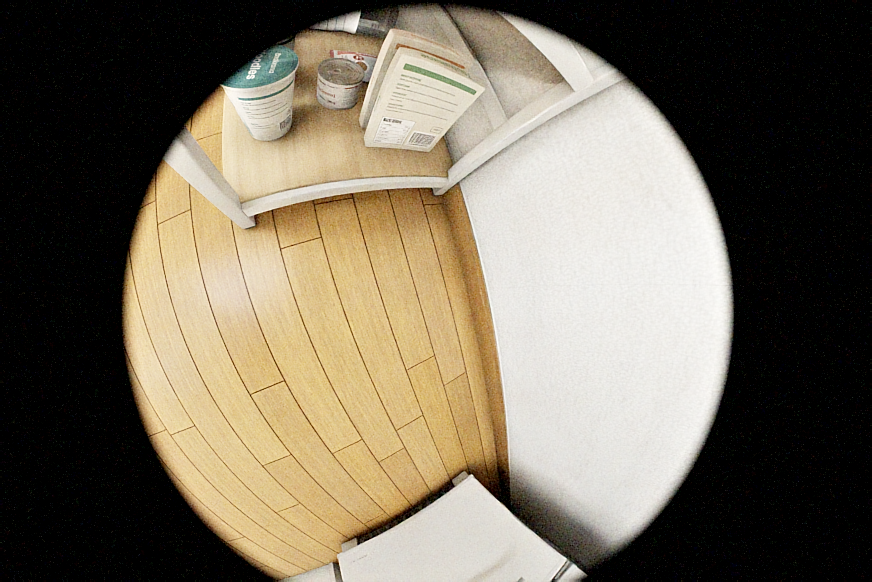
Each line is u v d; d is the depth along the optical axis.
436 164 0.308
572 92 0.104
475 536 0.285
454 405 0.466
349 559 0.252
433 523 0.341
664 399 0.140
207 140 0.148
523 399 0.409
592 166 0.152
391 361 0.372
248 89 0.077
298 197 0.215
